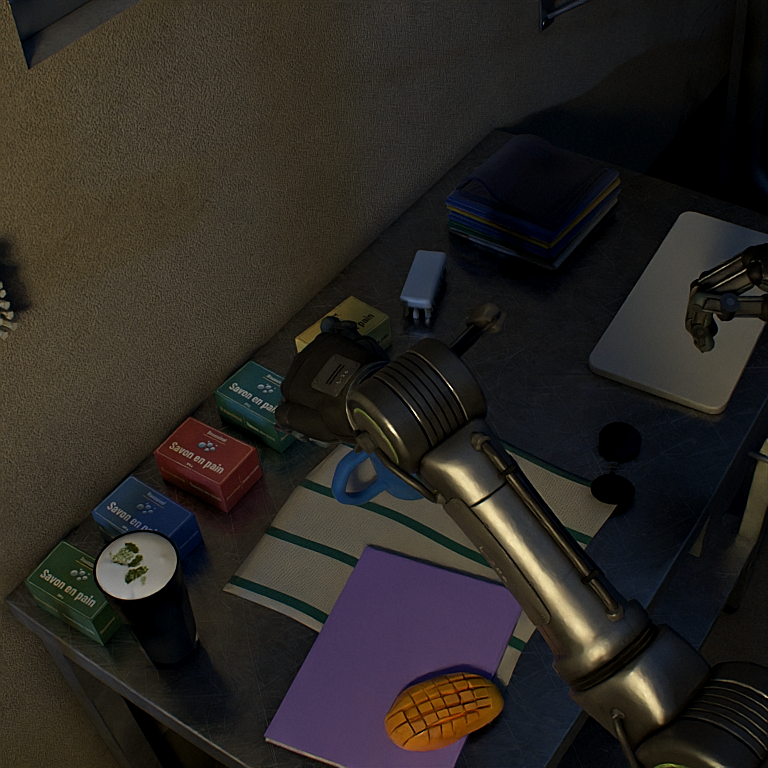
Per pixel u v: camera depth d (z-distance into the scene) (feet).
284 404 2.997
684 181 8.505
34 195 3.091
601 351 4.140
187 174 3.629
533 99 5.642
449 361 2.443
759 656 6.251
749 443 3.945
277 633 3.425
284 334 4.419
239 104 3.714
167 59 3.335
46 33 3.052
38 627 3.532
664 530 3.571
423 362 2.451
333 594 3.512
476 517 2.401
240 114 3.740
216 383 4.218
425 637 3.331
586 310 4.368
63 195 3.190
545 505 2.427
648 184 4.947
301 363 3.006
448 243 4.746
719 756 2.113
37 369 3.367
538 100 5.697
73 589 3.424
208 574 3.610
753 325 4.170
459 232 4.766
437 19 4.568
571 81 5.968
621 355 4.115
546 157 4.765
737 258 3.351
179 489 3.885
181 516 3.606
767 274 3.237
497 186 4.613
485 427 2.446
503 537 2.384
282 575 3.581
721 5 7.820
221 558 3.654
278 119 3.929
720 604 5.652
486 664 3.243
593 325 4.303
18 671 3.796
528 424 3.963
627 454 3.797
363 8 4.096
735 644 6.331
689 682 2.294
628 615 2.346
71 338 3.450
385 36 4.293
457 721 3.046
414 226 4.852
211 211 3.810
